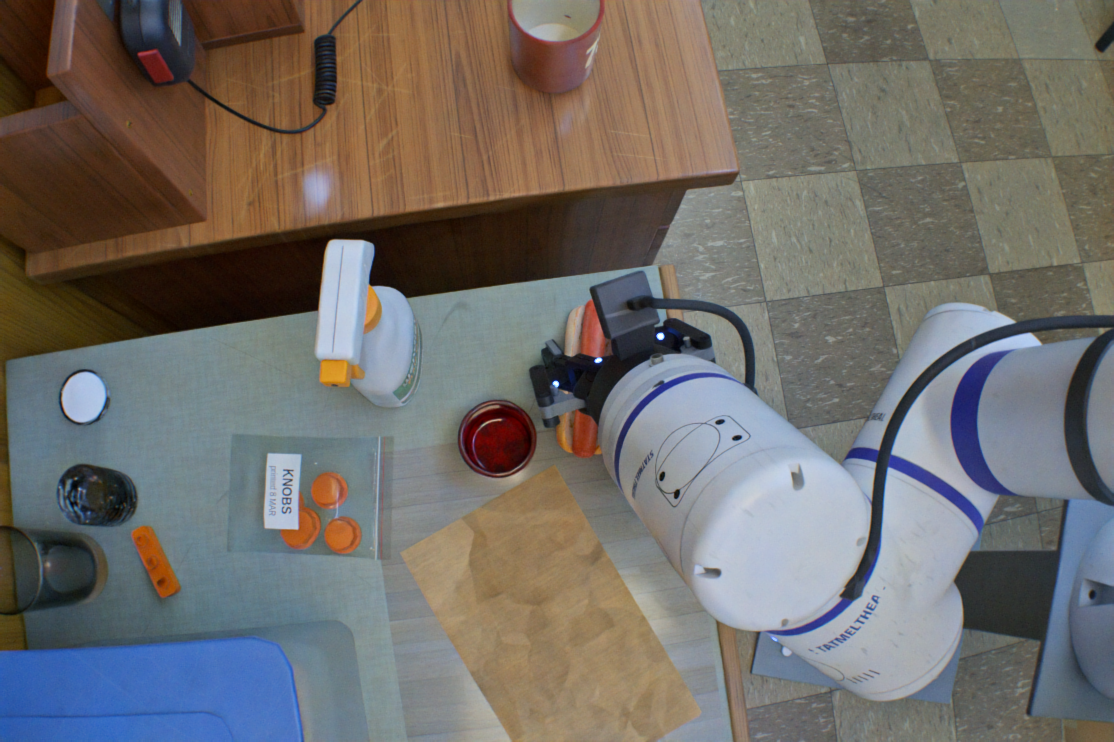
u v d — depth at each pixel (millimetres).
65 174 618
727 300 1553
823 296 1562
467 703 691
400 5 814
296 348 739
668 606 712
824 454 435
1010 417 434
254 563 705
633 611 708
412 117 792
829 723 1425
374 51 804
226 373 733
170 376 730
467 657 696
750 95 1630
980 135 1640
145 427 722
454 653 698
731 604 427
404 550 710
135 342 735
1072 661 721
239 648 463
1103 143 1655
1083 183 1634
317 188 777
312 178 778
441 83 800
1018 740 1426
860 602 464
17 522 700
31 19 671
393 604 703
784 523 418
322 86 773
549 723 689
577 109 800
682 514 436
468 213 802
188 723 451
